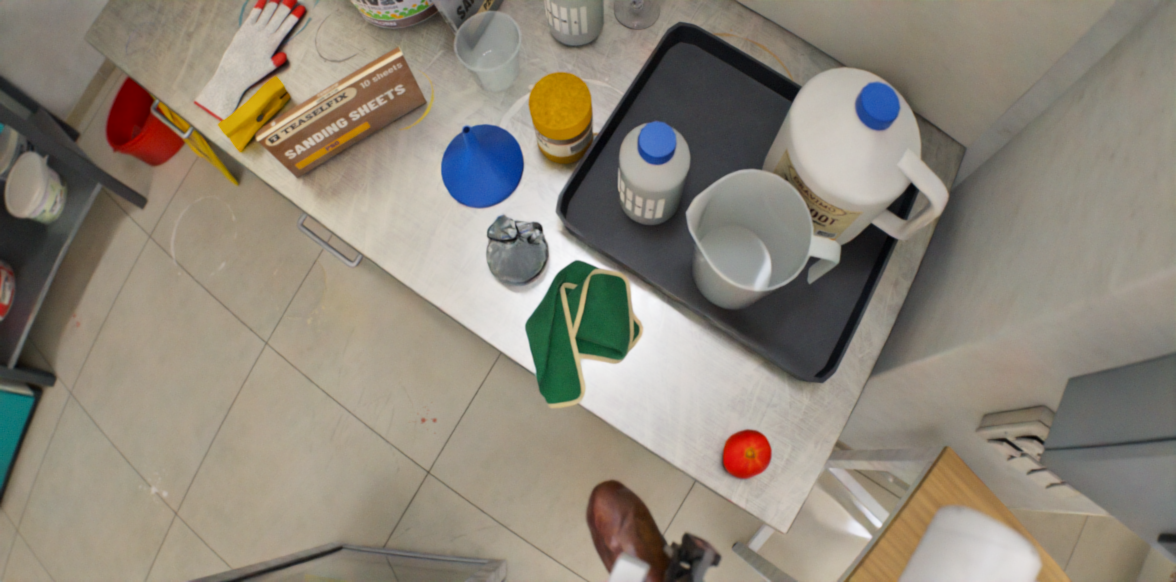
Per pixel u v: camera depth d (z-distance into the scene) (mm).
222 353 1863
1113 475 527
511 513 1759
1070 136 713
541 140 961
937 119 1000
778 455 922
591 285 958
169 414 1827
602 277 958
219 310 1891
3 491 1758
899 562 944
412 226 1003
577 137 941
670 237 986
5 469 1683
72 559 1724
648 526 694
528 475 1779
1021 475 1039
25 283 1656
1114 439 510
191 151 2006
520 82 1047
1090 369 606
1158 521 533
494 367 1840
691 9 1069
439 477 1782
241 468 1792
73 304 1909
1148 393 486
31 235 1689
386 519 1759
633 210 948
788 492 911
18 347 1620
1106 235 531
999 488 1189
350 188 1018
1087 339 567
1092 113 666
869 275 965
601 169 1009
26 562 1716
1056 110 796
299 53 1074
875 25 914
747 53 1050
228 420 1821
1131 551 1650
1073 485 621
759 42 1054
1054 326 594
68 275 1932
